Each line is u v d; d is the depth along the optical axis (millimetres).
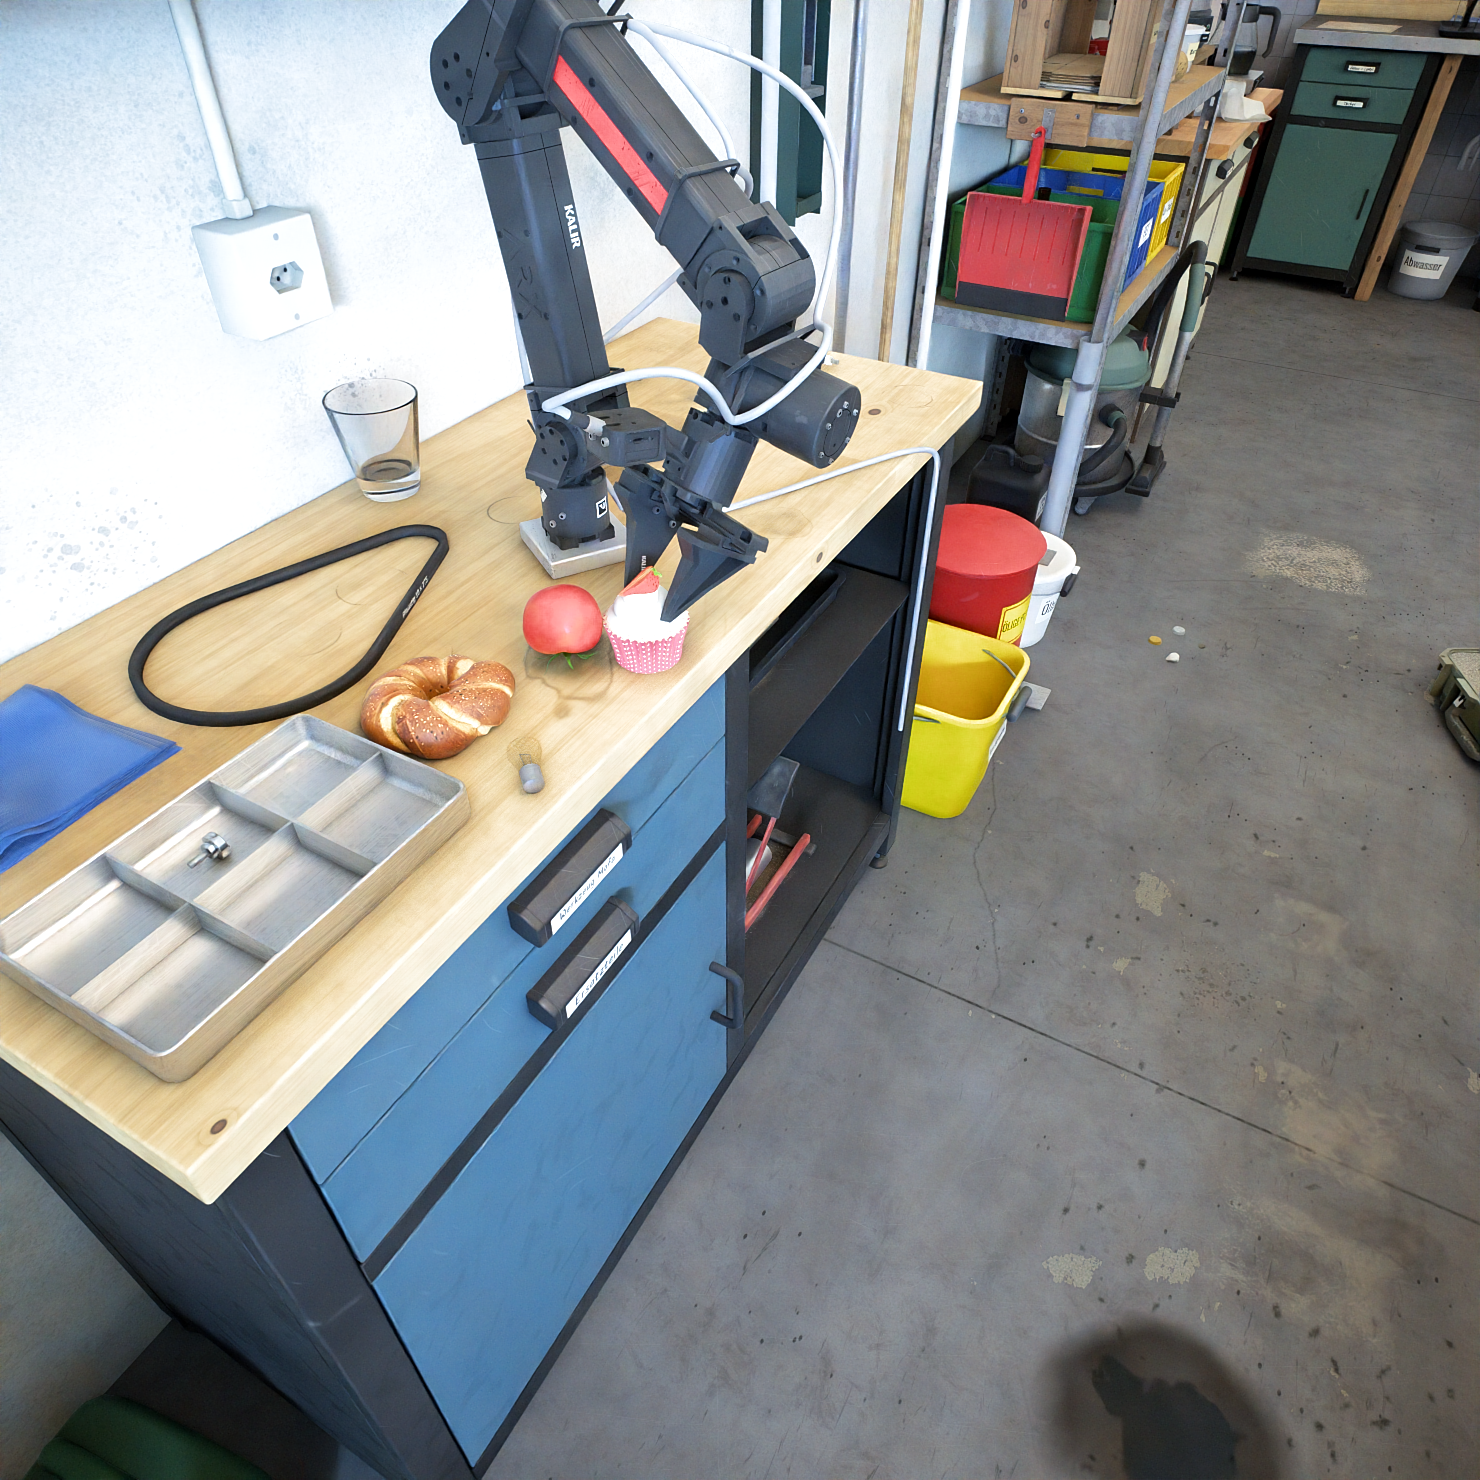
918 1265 1328
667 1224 1365
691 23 1343
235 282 867
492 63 694
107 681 814
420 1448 906
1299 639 2418
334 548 975
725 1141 1455
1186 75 2348
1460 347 3917
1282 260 4397
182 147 829
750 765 1189
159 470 900
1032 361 2723
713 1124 1474
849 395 723
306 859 665
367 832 684
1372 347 3910
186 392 899
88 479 849
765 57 1384
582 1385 1220
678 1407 1203
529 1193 935
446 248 1104
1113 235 2078
